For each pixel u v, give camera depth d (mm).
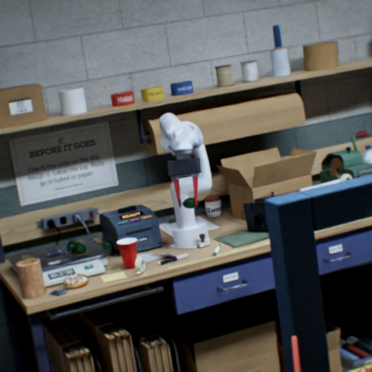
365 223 3523
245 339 3568
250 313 3868
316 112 4247
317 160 4227
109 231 3574
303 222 1873
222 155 4084
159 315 4069
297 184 3767
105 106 3715
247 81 3865
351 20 4255
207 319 3815
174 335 3662
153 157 3954
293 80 3852
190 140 3253
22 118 3447
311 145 4261
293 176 3749
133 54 3854
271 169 3665
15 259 3473
